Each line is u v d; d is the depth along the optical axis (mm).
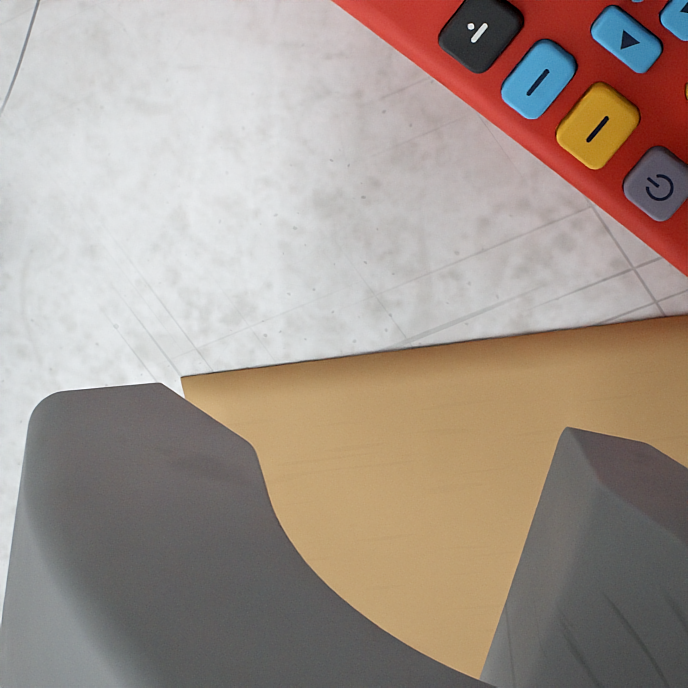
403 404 294
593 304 282
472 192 278
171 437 189
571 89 239
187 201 288
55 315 300
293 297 291
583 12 234
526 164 275
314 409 297
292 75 276
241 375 298
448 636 310
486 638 309
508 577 303
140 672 141
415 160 278
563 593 205
